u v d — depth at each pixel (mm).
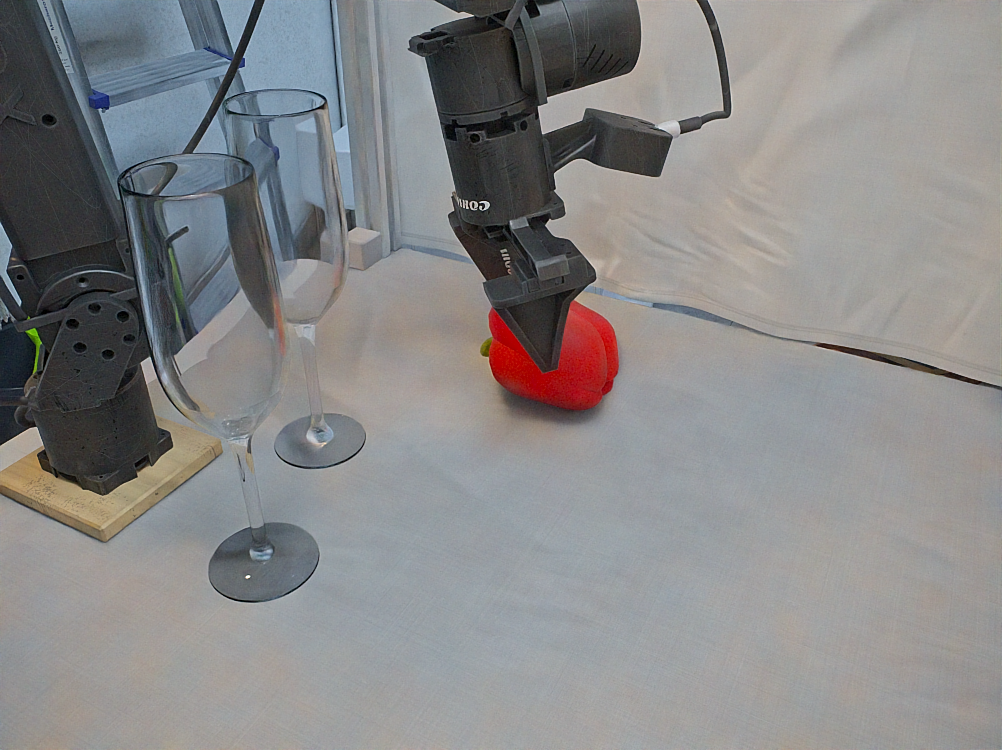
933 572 452
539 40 441
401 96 725
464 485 506
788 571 451
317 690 384
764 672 396
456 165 479
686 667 398
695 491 505
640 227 678
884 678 394
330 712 374
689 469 522
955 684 392
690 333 666
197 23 1683
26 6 359
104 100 1439
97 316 420
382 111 717
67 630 410
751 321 673
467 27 451
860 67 547
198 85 1935
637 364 626
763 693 386
